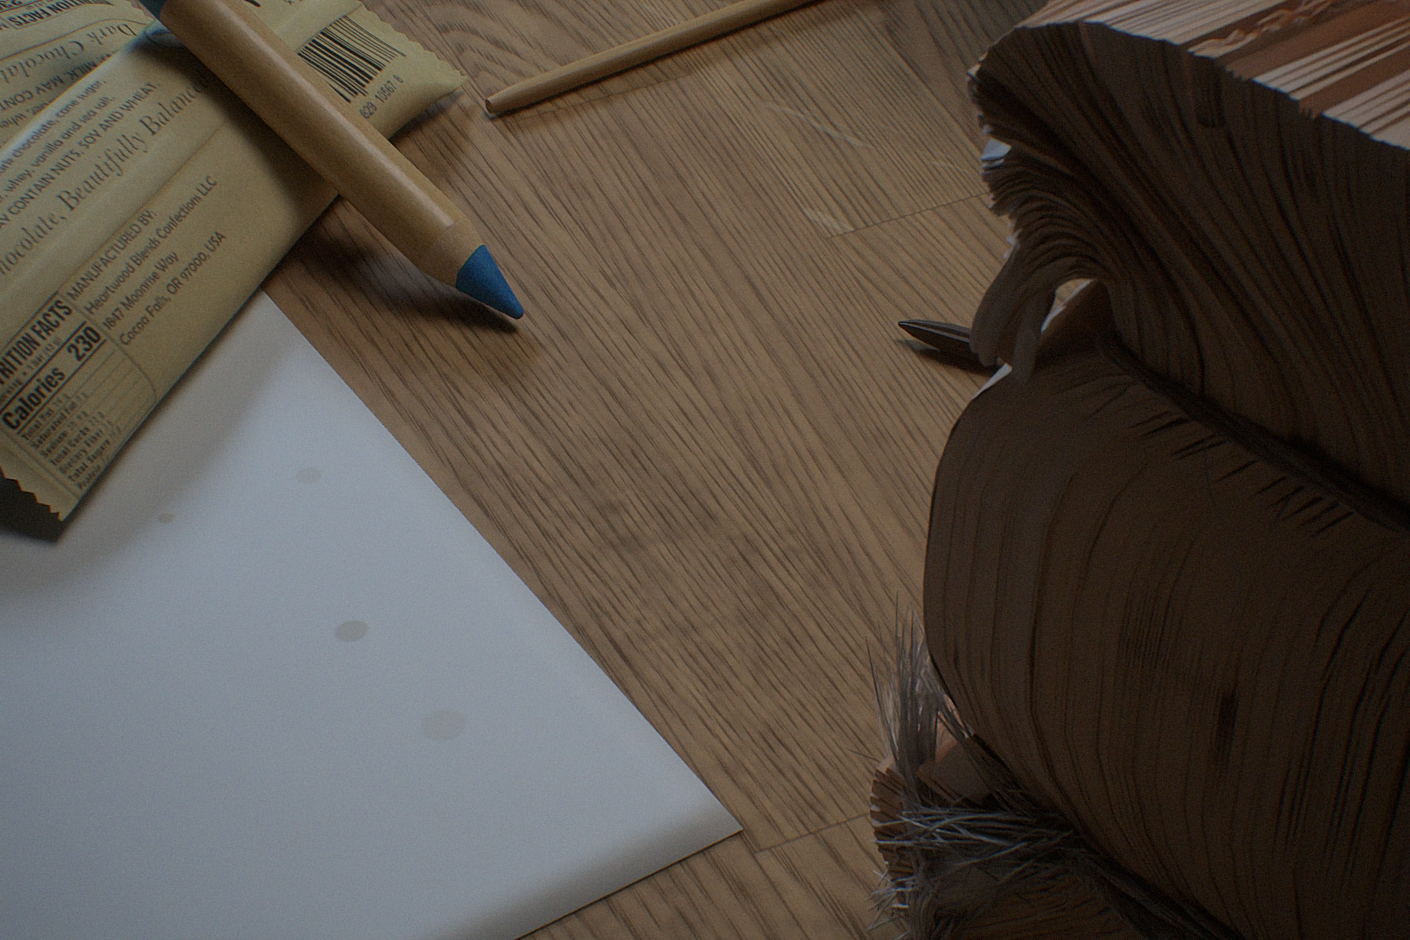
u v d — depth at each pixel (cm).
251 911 64.5
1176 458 53.2
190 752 67.2
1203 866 57.4
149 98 76.6
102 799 66.2
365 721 67.9
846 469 73.3
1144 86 49.8
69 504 70.9
